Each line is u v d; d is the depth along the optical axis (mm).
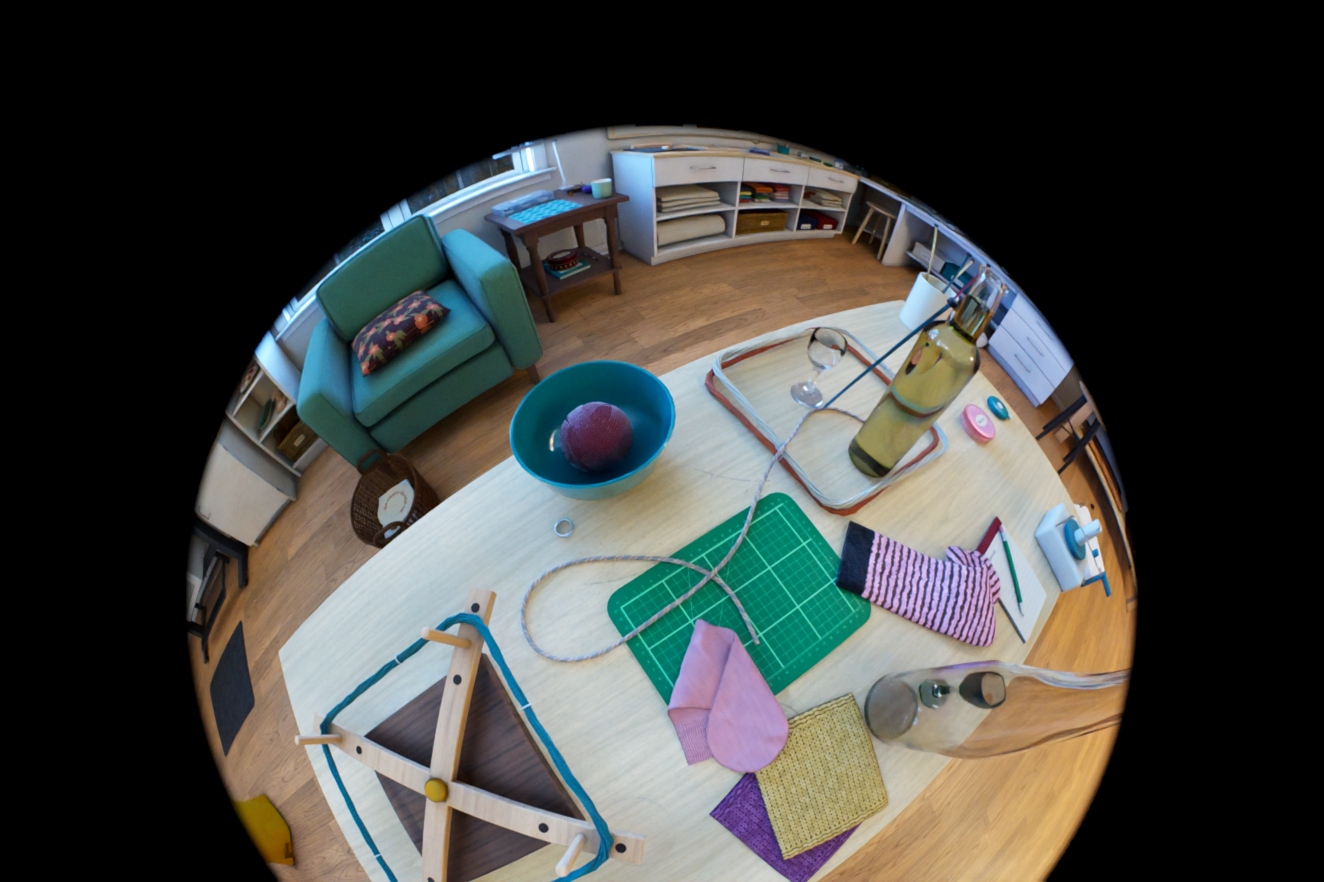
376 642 373
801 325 479
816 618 370
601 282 1537
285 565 1206
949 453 423
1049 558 376
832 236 1741
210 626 991
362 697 358
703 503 404
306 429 1170
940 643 363
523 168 838
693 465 416
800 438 424
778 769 333
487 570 391
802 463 416
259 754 991
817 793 325
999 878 832
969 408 419
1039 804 899
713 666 350
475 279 790
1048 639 1073
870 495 385
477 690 345
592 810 282
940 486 410
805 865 311
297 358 969
